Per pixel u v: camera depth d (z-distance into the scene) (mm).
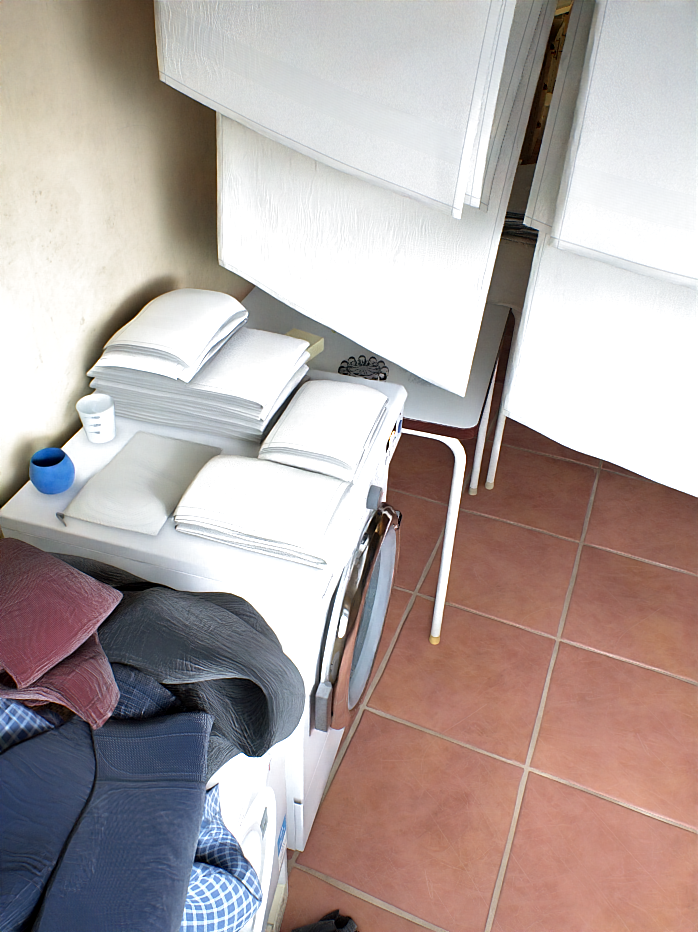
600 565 2355
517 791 1769
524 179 2625
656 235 907
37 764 691
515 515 2528
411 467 2716
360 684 1615
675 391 1187
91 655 762
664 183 873
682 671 2048
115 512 1225
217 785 837
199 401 1366
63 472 1237
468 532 2458
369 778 1784
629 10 796
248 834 1150
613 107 852
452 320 1293
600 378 1227
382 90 957
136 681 825
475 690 1984
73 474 1259
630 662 2070
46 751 707
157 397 1396
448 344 1322
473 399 1722
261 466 1252
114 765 738
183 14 1014
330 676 1348
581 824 1711
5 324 1227
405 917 1552
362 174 1031
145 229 1585
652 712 1945
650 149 860
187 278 1813
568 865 1639
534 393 1296
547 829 1700
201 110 1715
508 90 1015
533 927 1541
